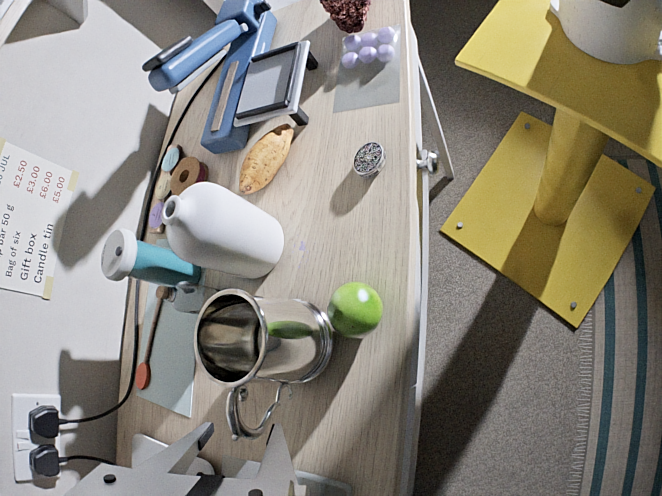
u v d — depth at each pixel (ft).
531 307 3.119
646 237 2.700
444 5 4.489
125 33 1.842
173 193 1.791
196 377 1.497
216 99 1.728
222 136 1.614
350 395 1.170
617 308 2.708
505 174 3.509
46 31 1.355
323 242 1.376
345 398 1.175
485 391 3.111
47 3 1.315
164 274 1.442
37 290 1.410
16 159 1.305
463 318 3.401
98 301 1.743
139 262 1.320
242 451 1.296
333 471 1.117
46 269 1.463
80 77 1.601
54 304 1.498
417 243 1.508
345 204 1.376
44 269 1.453
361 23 1.476
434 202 3.854
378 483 1.039
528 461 2.724
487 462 2.897
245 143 1.691
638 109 1.008
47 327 1.449
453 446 3.091
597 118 1.085
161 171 2.033
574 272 2.959
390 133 1.367
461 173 3.790
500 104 3.761
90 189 1.716
